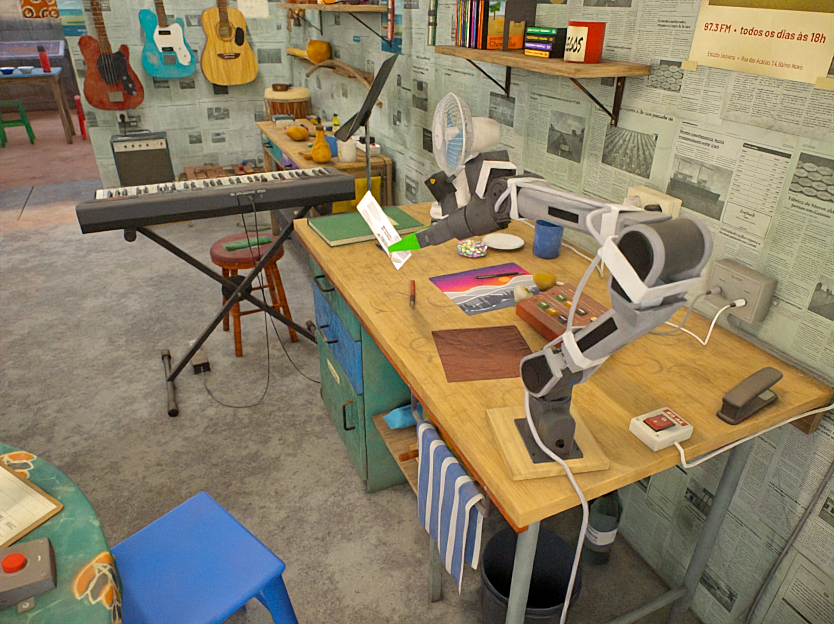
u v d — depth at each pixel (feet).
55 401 7.387
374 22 8.759
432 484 3.569
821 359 3.471
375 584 5.149
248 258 7.777
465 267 4.929
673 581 5.078
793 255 3.509
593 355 2.379
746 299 3.720
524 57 4.575
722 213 3.912
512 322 4.098
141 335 8.869
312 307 9.759
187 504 4.044
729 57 3.629
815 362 3.509
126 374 7.947
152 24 11.971
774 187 3.539
